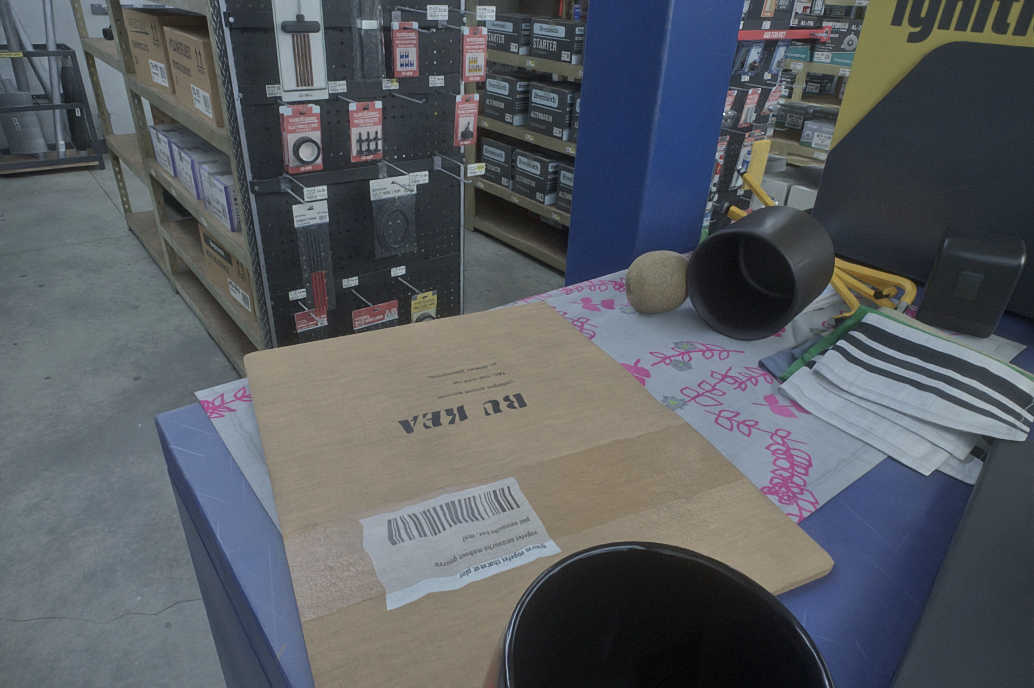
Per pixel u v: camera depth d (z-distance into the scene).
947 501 0.332
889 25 0.544
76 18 2.973
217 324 2.413
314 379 0.395
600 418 0.371
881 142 0.567
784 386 0.404
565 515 0.302
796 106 3.957
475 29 1.574
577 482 0.321
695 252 0.464
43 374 2.226
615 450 0.343
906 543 0.305
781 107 4.017
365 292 1.891
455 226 1.987
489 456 0.336
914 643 0.240
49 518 1.660
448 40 1.727
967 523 0.295
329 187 1.696
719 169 2.396
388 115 1.712
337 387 0.387
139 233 3.179
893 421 0.377
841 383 0.400
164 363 2.317
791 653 0.156
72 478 1.790
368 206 1.785
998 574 0.270
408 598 0.260
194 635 1.390
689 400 0.401
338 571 0.269
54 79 4.128
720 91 0.556
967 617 0.251
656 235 0.584
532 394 0.386
